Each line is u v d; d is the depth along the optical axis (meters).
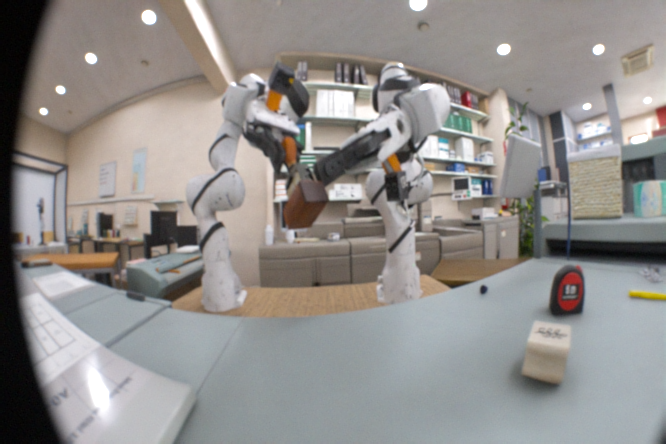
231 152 0.689
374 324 0.347
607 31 0.999
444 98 0.417
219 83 2.570
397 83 0.435
